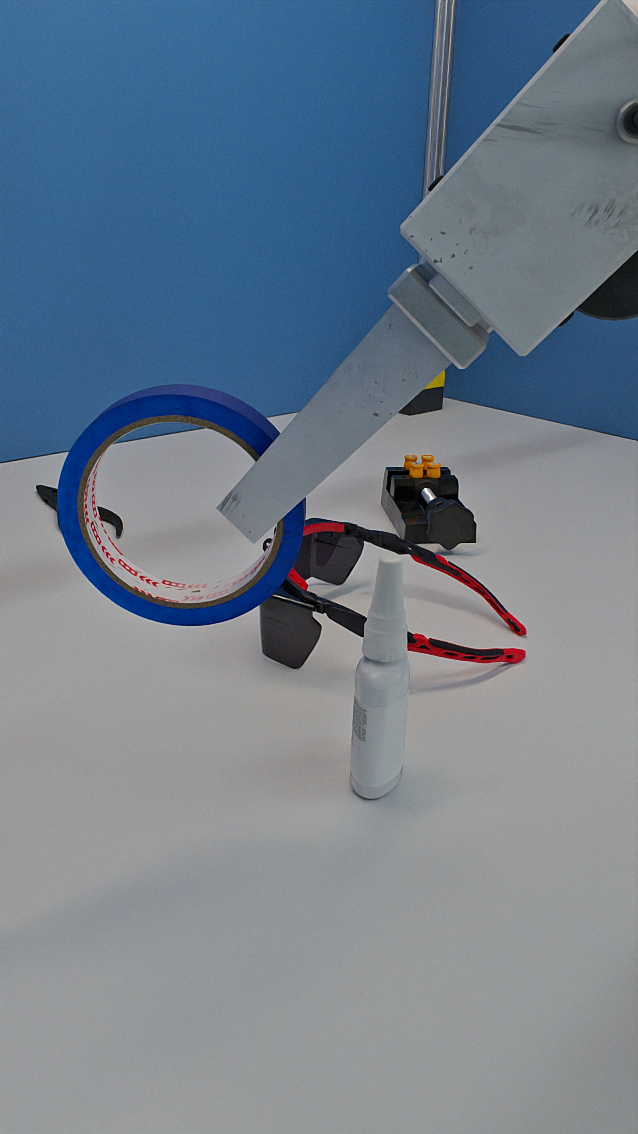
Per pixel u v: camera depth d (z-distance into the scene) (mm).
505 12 1162
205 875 408
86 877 405
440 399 1290
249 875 409
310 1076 317
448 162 1275
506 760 499
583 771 491
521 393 1278
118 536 795
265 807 454
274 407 1226
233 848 425
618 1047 332
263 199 1117
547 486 972
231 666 586
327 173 1172
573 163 275
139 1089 311
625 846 435
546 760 500
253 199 1108
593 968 366
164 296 1064
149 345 1070
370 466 1021
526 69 1160
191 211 1056
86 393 1033
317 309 1227
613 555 790
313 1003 346
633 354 1146
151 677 570
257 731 517
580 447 1128
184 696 550
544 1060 326
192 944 371
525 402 1276
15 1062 319
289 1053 326
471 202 285
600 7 258
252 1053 325
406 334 313
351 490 937
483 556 778
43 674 569
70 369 1012
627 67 262
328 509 880
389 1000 348
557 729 529
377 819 448
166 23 970
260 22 1045
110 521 821
